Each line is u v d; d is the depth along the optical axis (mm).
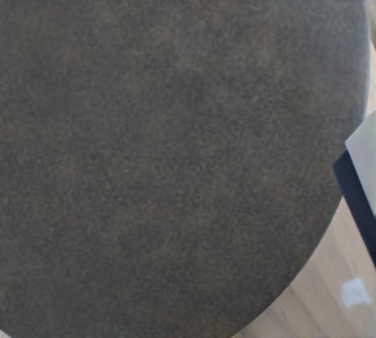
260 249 149
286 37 138
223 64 140
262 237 149
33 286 153
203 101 142
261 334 170
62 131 144
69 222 149
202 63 140
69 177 146
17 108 143
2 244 151
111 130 144
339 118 142
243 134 143
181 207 147
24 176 147
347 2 136
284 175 145
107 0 137
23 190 147
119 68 140
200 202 147
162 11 137
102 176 146
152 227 149
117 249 150
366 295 167
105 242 150
